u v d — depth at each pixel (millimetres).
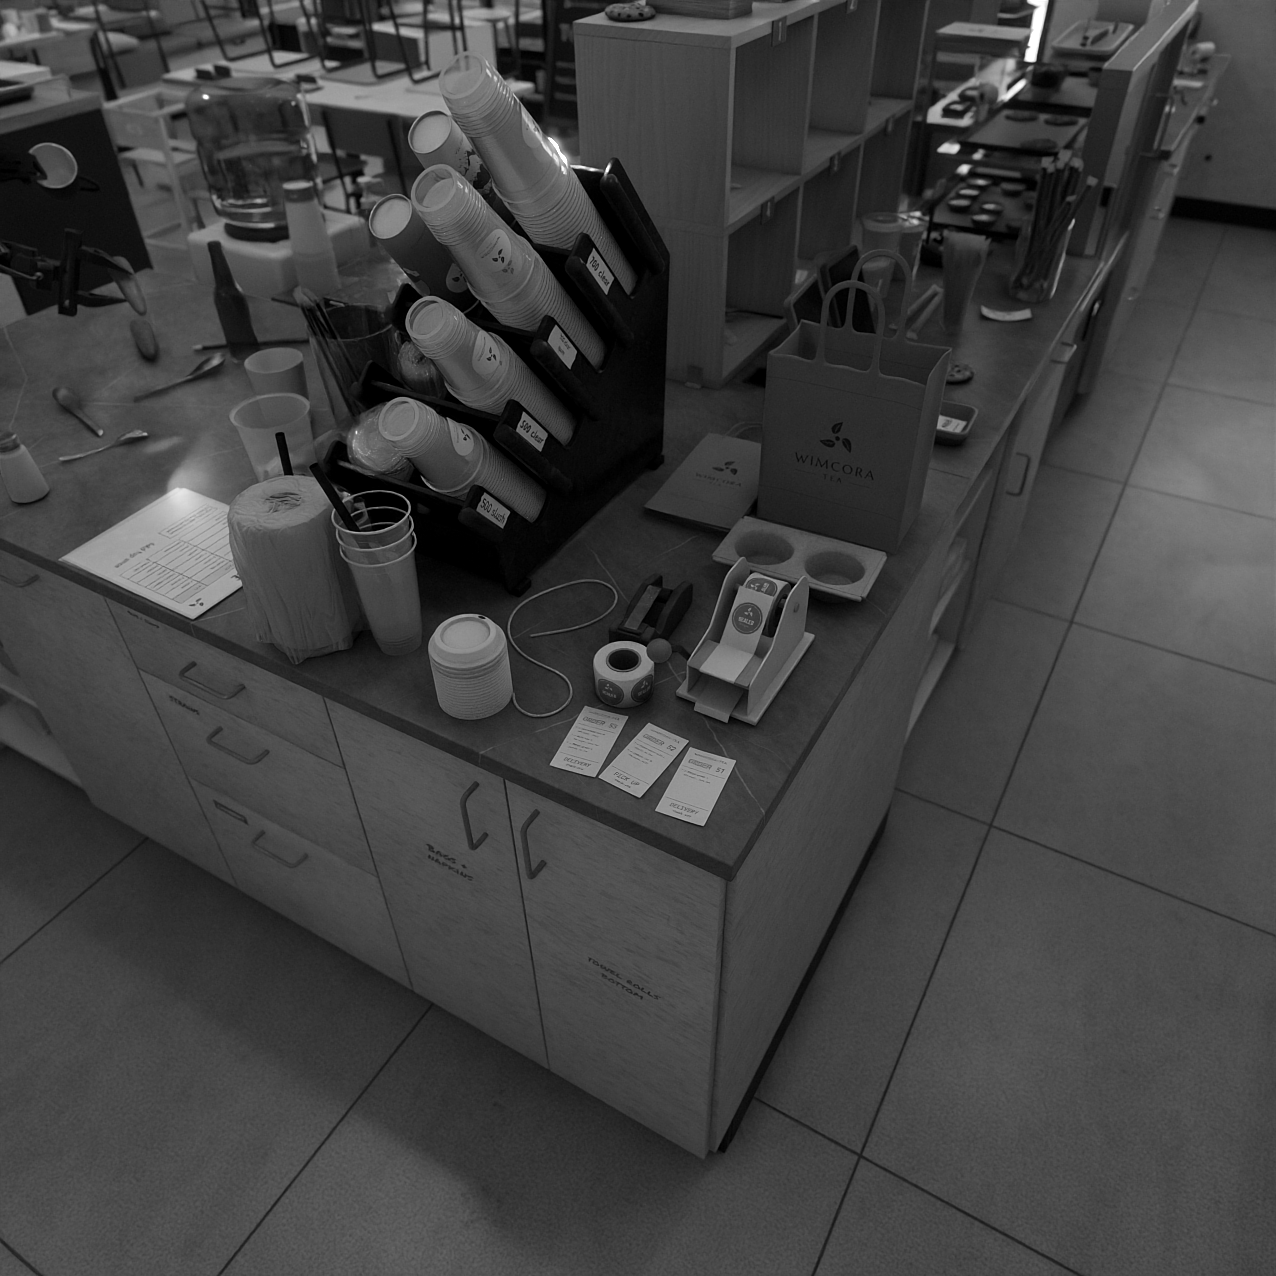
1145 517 3149
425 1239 1619
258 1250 1611
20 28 5678
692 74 1570
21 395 1913
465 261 1185
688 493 1584
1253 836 2204
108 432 1798
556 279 1309
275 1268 1591
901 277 2277
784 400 1425
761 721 1224
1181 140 3503
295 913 1924
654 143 1667
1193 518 3141
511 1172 1695
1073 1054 1836
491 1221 1638
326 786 1516
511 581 1394
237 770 1658
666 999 1355
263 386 1722
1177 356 4007
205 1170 1705
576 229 1297
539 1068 1831
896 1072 1816
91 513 1598
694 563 1472
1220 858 2161
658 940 1273
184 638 1469
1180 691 2554
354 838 1575
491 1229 1629
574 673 1295
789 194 1936
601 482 1532
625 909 1271
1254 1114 1750
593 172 1309
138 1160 1719
